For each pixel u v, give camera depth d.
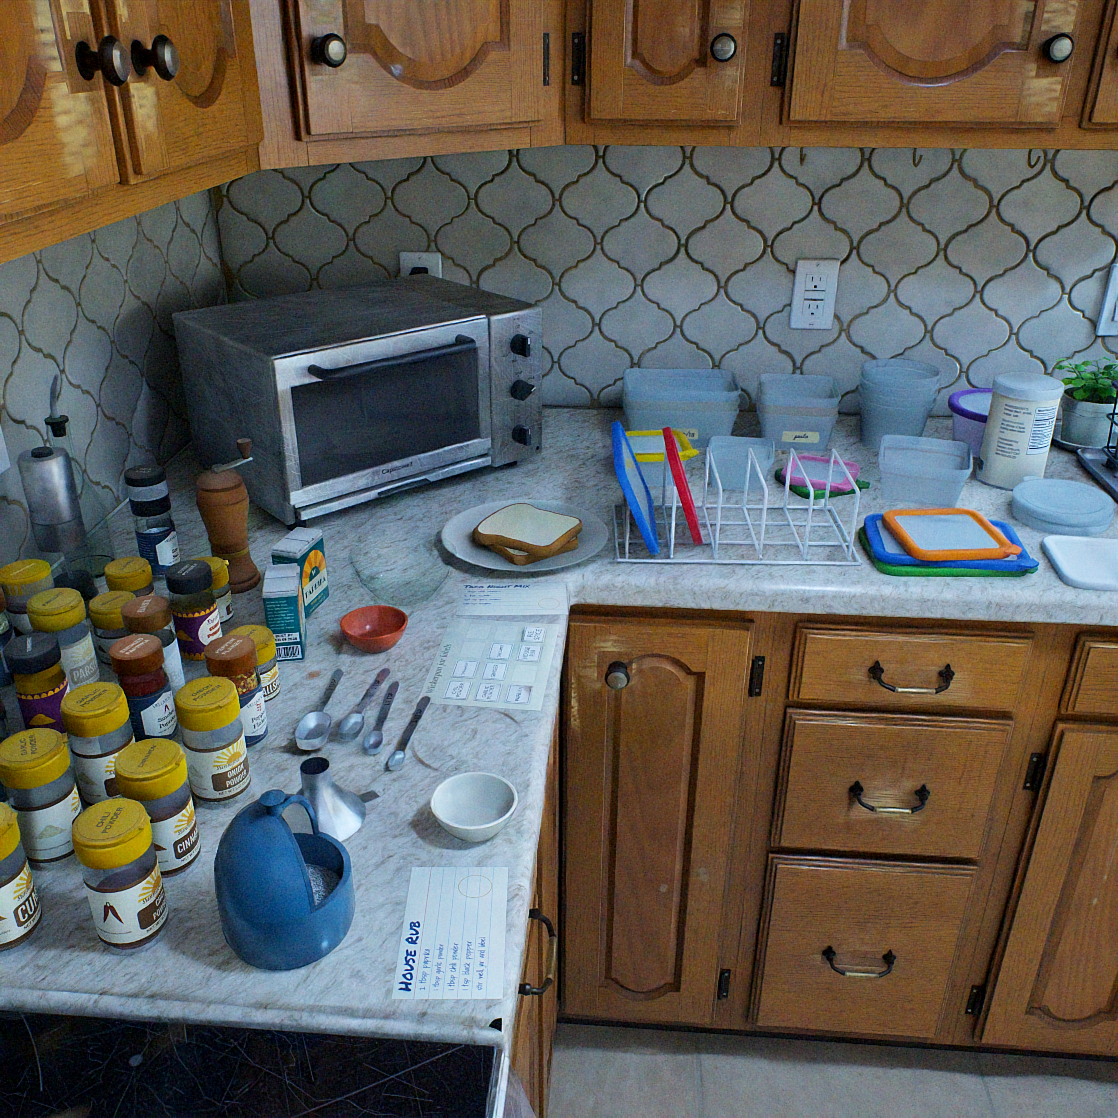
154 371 1.550
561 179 1.677
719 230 1.692
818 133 1.344
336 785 0.883
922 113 1.305
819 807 1.420
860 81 1.295
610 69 1.312
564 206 1.695
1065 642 1.300
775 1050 1.741
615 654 1.338
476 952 0.757
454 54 1.207
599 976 1.600
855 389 1.793
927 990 1.555
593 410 1.835
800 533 1.388
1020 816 1.424
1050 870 1.436
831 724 1.359
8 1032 0.697
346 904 0.754
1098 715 1.343
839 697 1.339
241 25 1.006
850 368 1.775
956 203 1.644
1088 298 1.692
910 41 1.273
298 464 1.318
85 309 1.350
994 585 1.259
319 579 1.199
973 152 1.610
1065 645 1.302
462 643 1.138
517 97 1.279
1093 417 1.618
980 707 1.334
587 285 1.749
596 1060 1.724
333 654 1.119
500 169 1.677
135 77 0.801
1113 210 1.630
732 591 1.268
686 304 1.749
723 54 1.268
